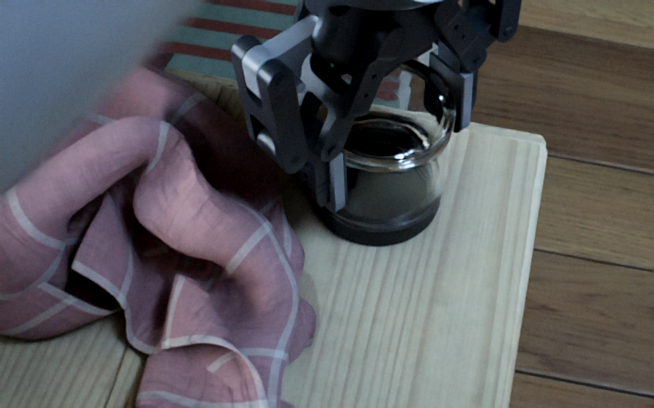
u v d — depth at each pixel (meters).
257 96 0.499
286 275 0.532
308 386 0.548
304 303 0.555
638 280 1.498
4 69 0.058
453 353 0.562
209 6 1.741
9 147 0.066
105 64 0.069
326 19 0.483
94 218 0.545
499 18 0.558
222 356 0.510
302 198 0.612
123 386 0.543
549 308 1.467
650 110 1.670
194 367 0.514
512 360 0.563
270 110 0.487
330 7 0.480
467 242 0.601
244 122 0.640
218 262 0.539
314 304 0.575
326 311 0.573
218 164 0.598
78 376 0.545
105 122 0.603
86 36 0.063
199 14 1.730
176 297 0.533
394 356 0.560
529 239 0.604
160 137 0.545
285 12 1.741
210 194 0.530
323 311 0.573
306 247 0.594
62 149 0.591
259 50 0.482
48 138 0.073
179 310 0.526
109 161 0.533
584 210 1.560
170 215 0.537
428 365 0.558
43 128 0.069
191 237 0.532
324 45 0.488
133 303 0.549
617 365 1.423
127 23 0.066
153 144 0.541
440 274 0.588
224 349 0.512
